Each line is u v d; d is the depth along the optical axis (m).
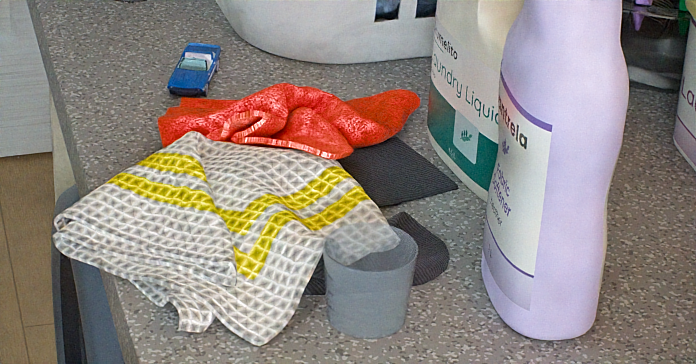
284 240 0.945
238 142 1.077
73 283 1.693
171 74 1.212
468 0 1.025
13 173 2.874
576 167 0.862
